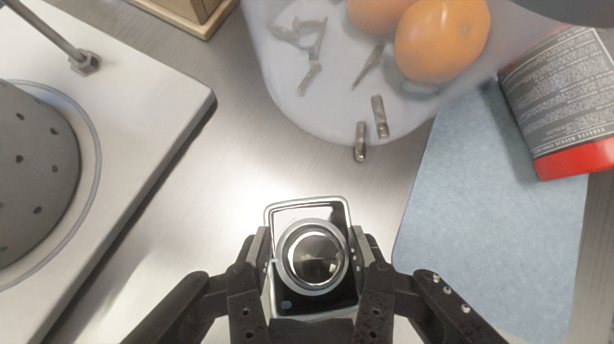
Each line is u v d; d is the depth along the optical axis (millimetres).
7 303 141
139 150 166
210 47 214
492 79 217
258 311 86
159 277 168
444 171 194
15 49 180
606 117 140
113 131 169
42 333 144
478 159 197
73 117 170
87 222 153
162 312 93
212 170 187
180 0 188
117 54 183
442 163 195
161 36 214
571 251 183
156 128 170
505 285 175
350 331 85
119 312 161
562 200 192
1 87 129
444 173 193
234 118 199
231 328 80
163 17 213
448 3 147
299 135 198
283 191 186
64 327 158
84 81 177
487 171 195
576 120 150
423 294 101
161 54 210
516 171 196
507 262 179
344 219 165
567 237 185
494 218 186
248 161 191
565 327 170
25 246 140
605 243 188
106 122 170
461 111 207
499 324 168
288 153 194
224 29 219
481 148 200
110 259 169
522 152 201
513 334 167
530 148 184
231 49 214
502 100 212
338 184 189
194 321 109
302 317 149
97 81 177
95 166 161
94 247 151
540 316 171
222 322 163
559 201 192
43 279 144
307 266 135
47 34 149
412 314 108
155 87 178
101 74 179
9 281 143
